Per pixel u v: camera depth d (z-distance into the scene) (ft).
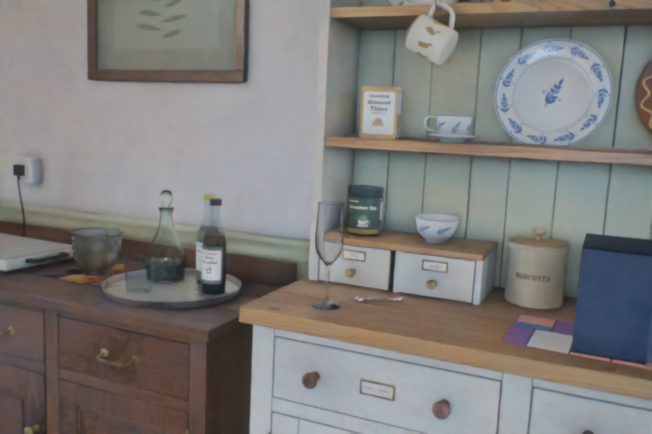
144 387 4.937
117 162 6.737
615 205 4.670
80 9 6.709
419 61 5.142
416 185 5.269
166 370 4.828
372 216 5.016
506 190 4.977
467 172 5.085
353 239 4.880
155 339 4.838
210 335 4.574
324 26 4.772
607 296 3.519
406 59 5.184
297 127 5.829
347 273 4.833
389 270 4.805
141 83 6.493
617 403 3.434
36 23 6.983
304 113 5.784
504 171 4.966
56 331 5.264
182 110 6.325
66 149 7.011
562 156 4.204
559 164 4.796
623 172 4.624
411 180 5.281
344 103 5.177
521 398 3.629
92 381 5.161
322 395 4.155
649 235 4.604
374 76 5.311
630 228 4.646
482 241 5.045
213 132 6.206
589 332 3.579
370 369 3.992
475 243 4.939
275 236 6.008
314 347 4.139
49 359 5.335
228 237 6.169
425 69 5.130
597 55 4.559
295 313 4.150
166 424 4.890
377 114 4.834
